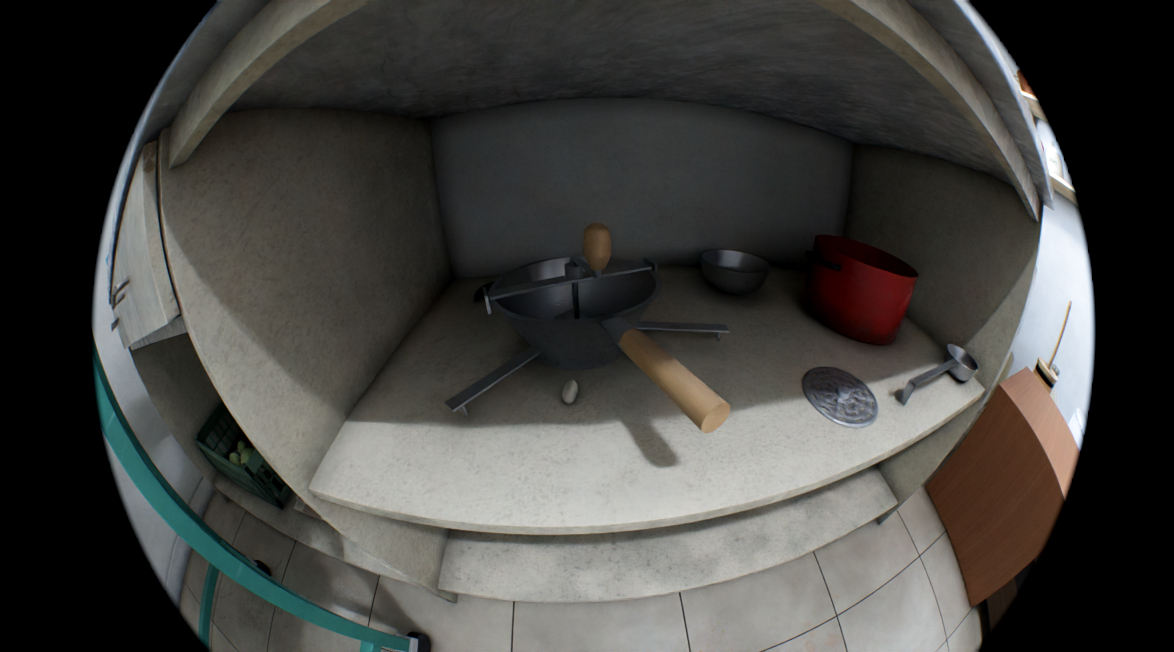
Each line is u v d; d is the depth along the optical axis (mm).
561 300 468
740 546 450
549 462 259
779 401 304
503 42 198
